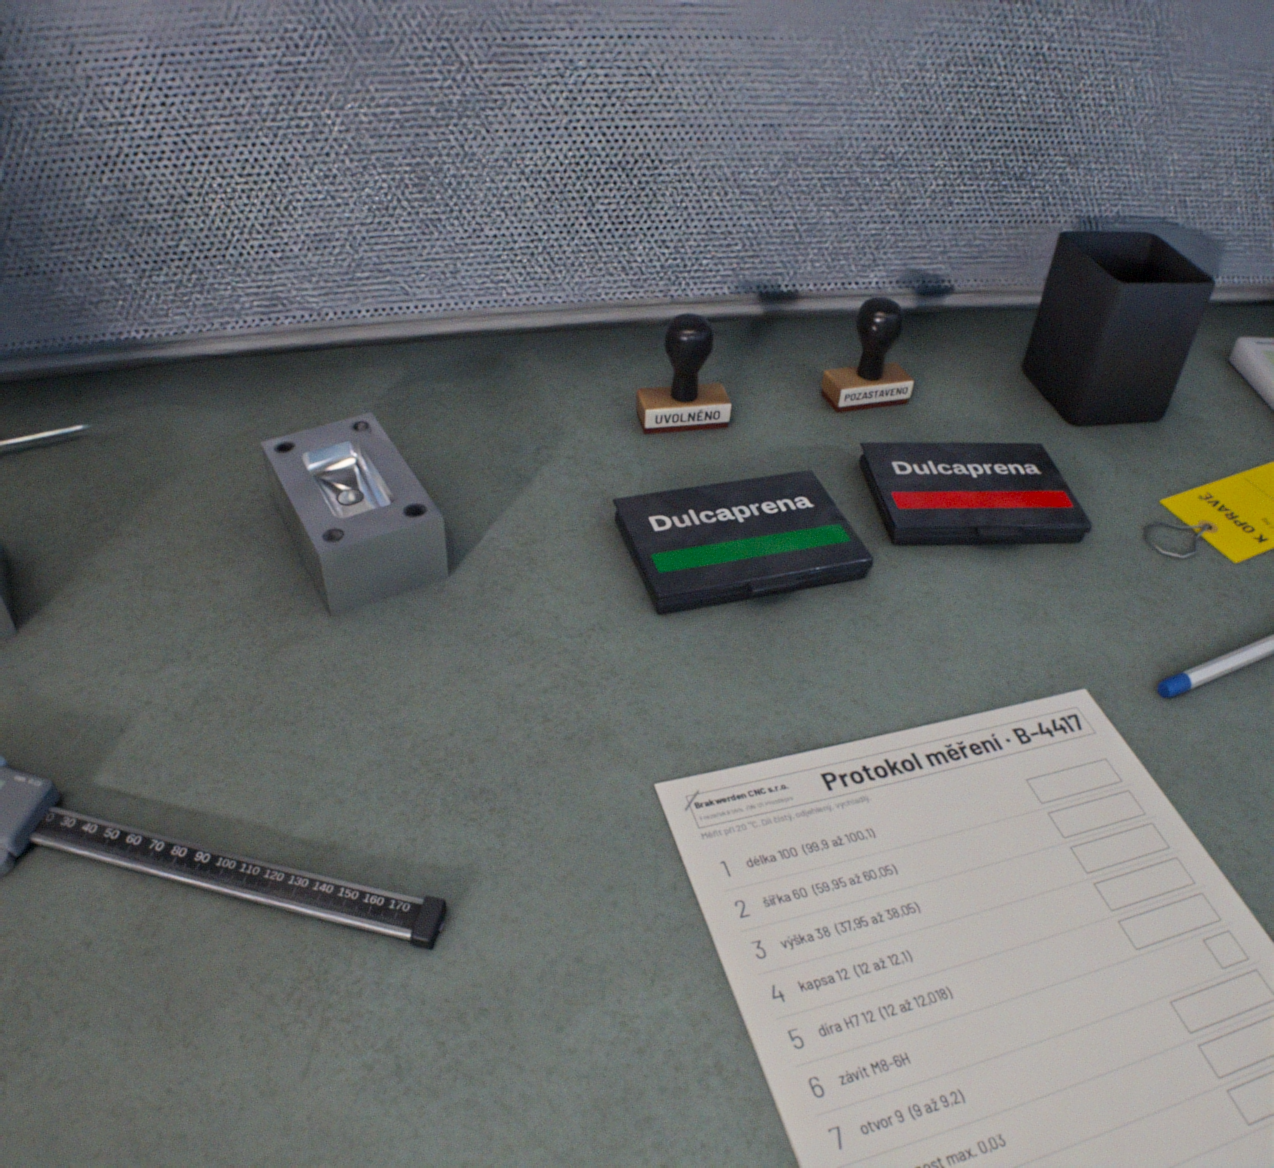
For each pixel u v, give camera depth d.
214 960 0.369
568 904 0.397
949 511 0.566
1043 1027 0.367
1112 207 0.716
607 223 0.695
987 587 0.545
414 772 0.438
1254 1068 0.356
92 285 0.596
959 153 0.666
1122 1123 0.341
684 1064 0.353
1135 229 0.732
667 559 0.524
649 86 0.597
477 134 0.594
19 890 0.382
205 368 0.660
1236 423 0.685
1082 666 0.506
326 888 0.388
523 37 0.602
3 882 0.384
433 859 0.408
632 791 0.438
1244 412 0.697
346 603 0.502
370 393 0.646
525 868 0.408
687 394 0.620
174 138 0.554
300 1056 0.346
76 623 0.488
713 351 0.705
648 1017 0.365
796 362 0.701
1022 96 0.647
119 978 0.360
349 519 0.496
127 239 0.584
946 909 0.402
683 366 0.604
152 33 0.516
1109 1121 0.341
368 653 0.486
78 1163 0.312
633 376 0.675
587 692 0.477
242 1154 0.320
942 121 0.661
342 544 0.482
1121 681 0.500
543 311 0.726
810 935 0.392
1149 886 0.413
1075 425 0.667
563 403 0.648
